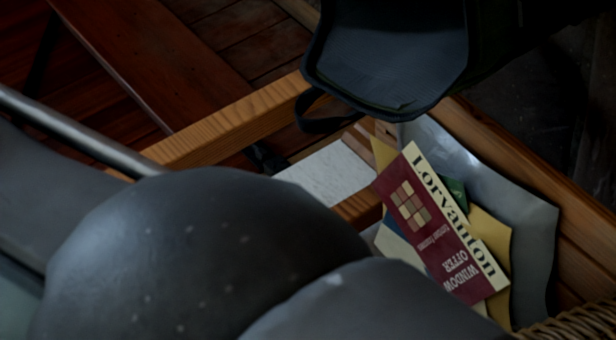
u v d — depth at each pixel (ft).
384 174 4.621
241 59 6.705
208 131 4.314
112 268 0.217
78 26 6.937
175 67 6.577
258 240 0.216
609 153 4.936
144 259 0.216
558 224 4.139
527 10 3.653
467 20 3.564
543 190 4.116
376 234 5.407
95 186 0.250
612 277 4.017
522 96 5.315
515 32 3.730
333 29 4.289
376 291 0.209
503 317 4.465
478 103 5.680
